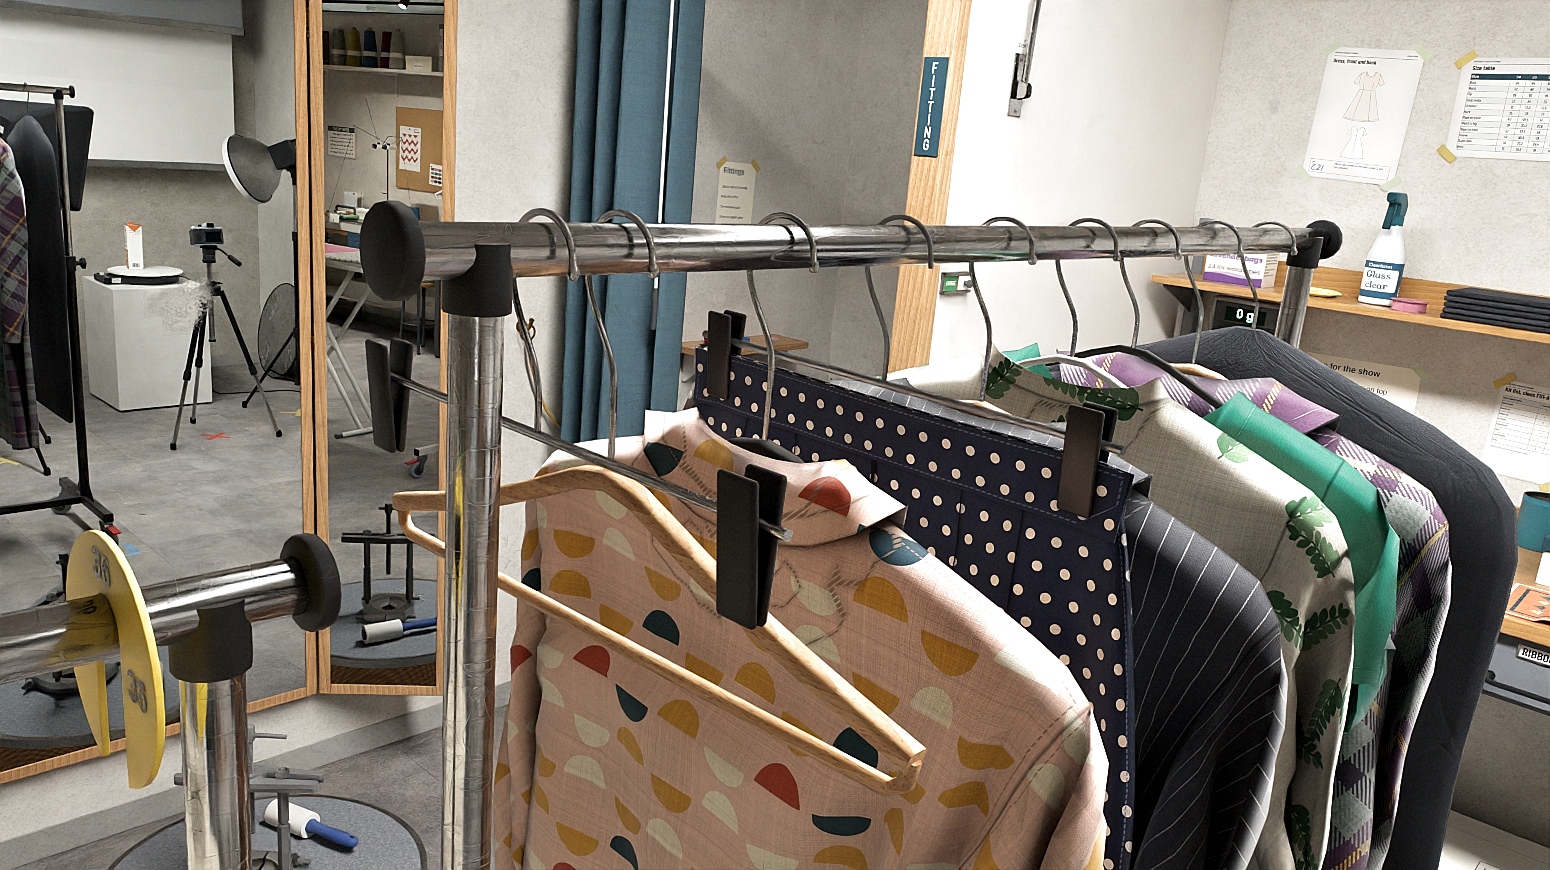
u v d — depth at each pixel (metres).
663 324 2.926
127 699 0.437
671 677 0.587
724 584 0.473
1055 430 0.672
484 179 2.884
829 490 0.640
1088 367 0.909
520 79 2.890
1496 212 2.575
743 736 0.710
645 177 2.856
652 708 0.755
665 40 2.792
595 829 0.830
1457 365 2.665
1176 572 0.737
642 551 0.766
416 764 2.981
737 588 0.468
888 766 0.632
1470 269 2.623
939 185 2.232
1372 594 0.866
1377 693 0.976
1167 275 2.896
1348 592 0.797
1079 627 0.683
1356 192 2.767
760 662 0.710
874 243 0.697
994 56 2.271
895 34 3.628
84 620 0.429
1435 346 2.691
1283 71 2.847
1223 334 1.175
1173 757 0.772
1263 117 2.893
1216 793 0.753
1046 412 0.932
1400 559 0.968
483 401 0.527
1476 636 1.054
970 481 0.719
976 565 0.725
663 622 0.772
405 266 0.477
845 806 0.658
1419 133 2.660
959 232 0.761
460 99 2.788
